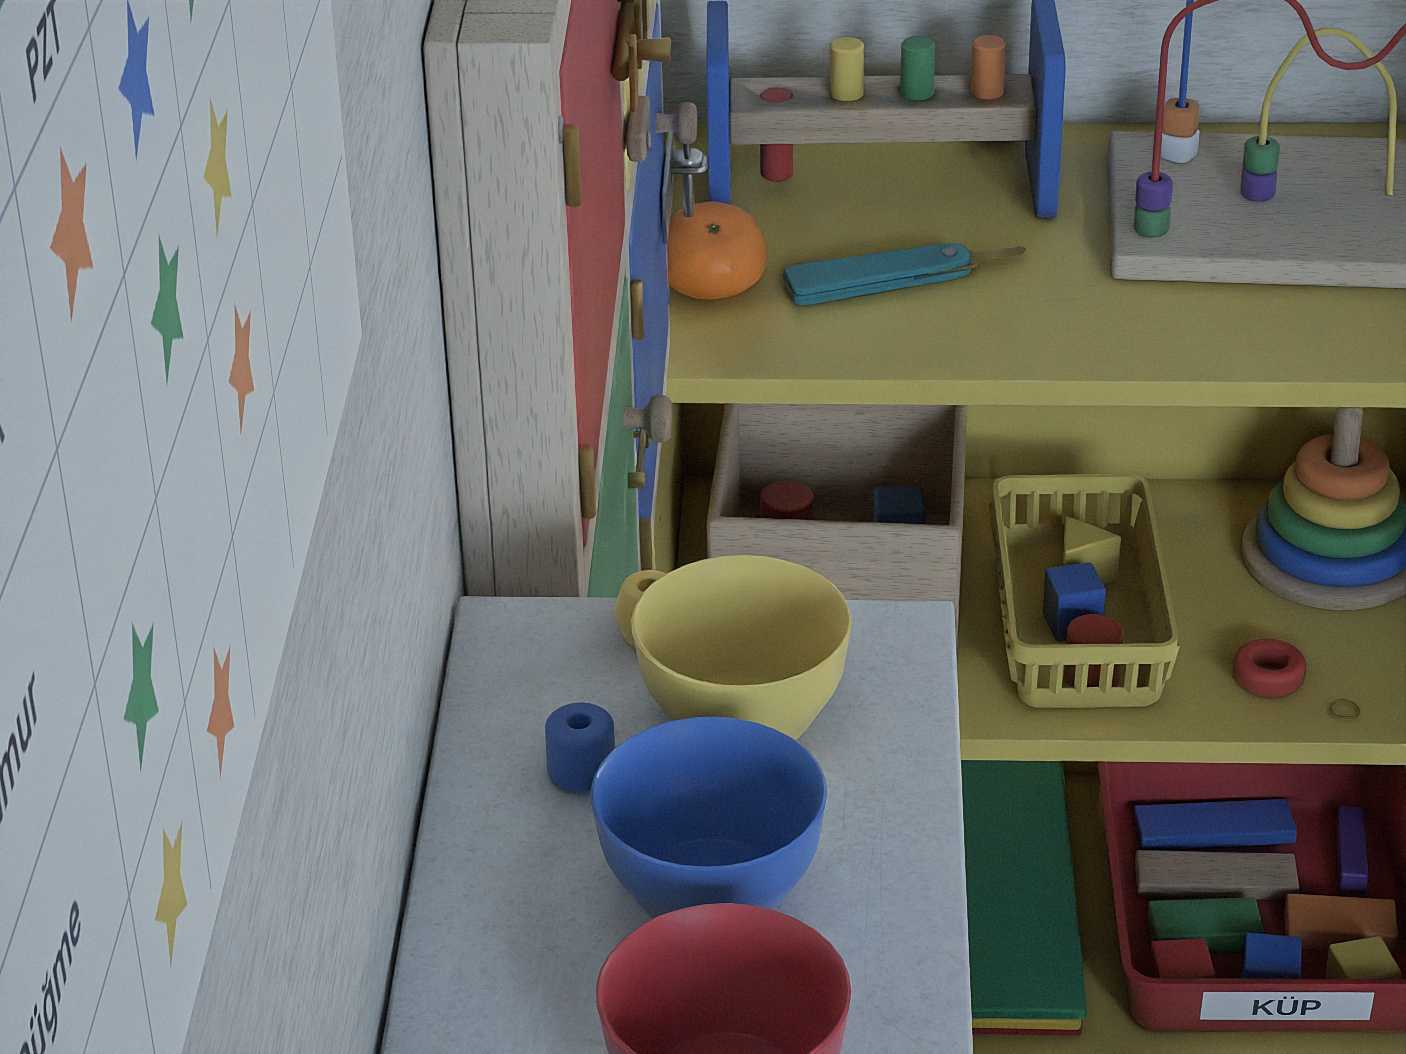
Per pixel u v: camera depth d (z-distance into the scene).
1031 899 2.319
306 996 0.871
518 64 1.090
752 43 2.139
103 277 0.609
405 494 1.062
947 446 2.230
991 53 2.020
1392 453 2.291
